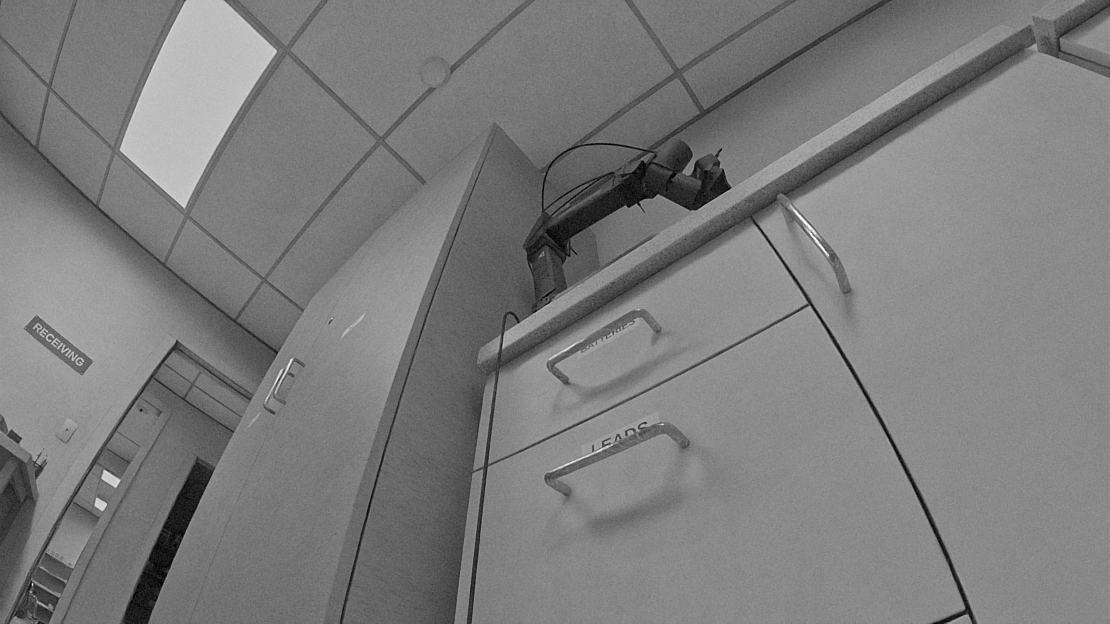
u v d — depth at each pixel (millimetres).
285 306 2549
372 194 2093
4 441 892
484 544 451
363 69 1700
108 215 2057
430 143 1938
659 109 1836
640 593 311
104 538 2173
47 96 1516
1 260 1411
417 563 456
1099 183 212
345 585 377
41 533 1185
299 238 2243
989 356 233
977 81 355
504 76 1749
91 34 1378
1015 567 159
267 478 722
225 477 1031
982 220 285
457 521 536
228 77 1654
